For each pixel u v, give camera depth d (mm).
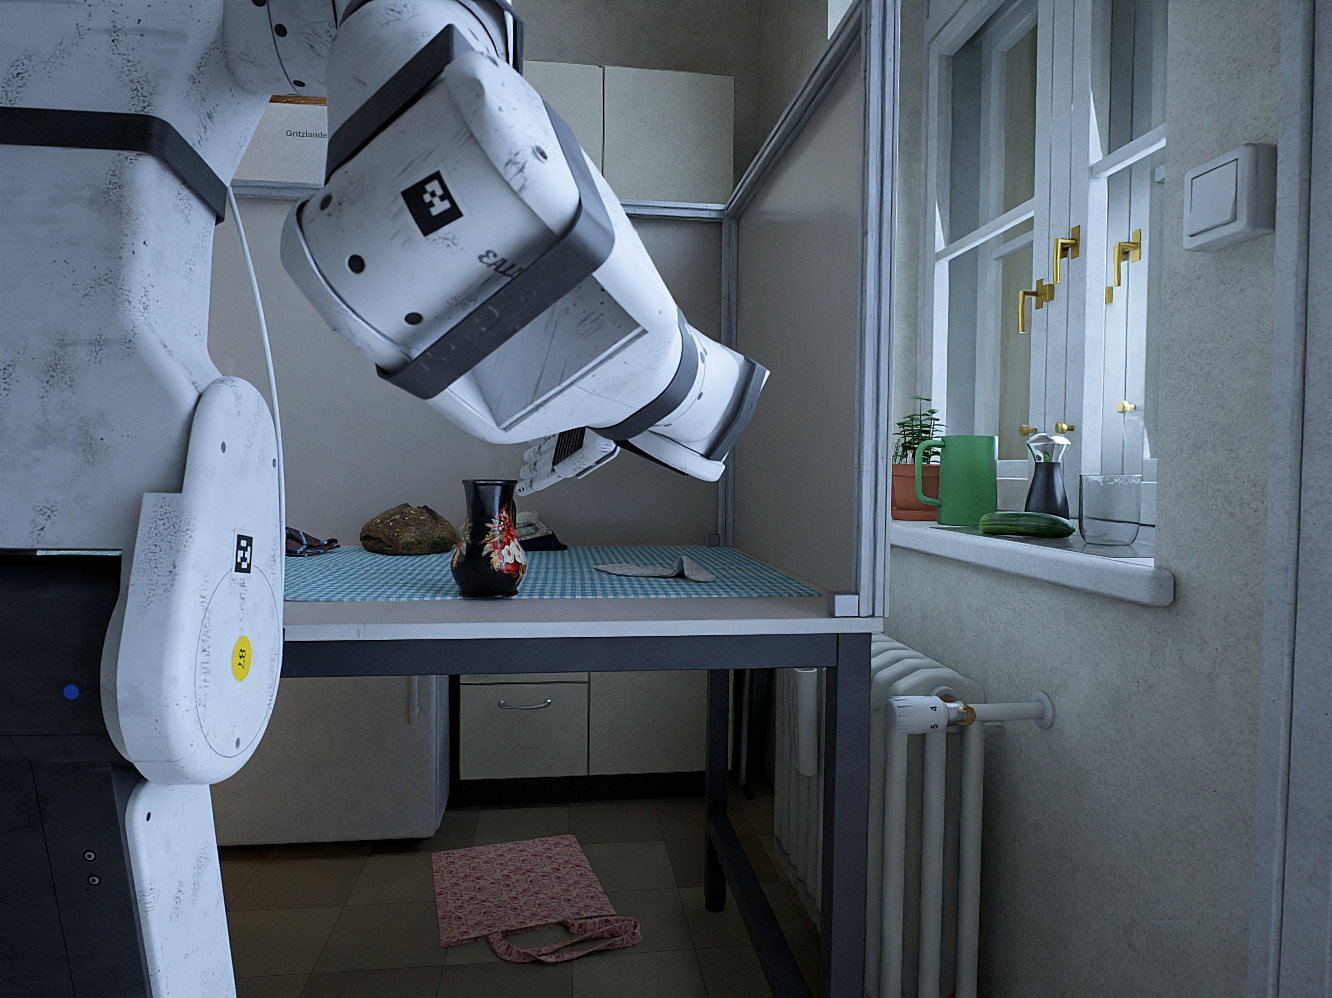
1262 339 773
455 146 331
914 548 1462
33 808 504
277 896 1865
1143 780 927
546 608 1003
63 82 516
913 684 1157
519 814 2330
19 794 501
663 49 2752
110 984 538
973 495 1546
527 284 358
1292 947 711
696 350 488
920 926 1187
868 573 967
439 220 341
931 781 1169
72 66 517
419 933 1727
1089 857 1020
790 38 2407
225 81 564
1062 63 1513
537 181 333
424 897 1873
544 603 1040
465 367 386
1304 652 705
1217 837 820
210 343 1694
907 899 1239
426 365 377
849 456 1092
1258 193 756
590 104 2390
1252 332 784
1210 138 836
